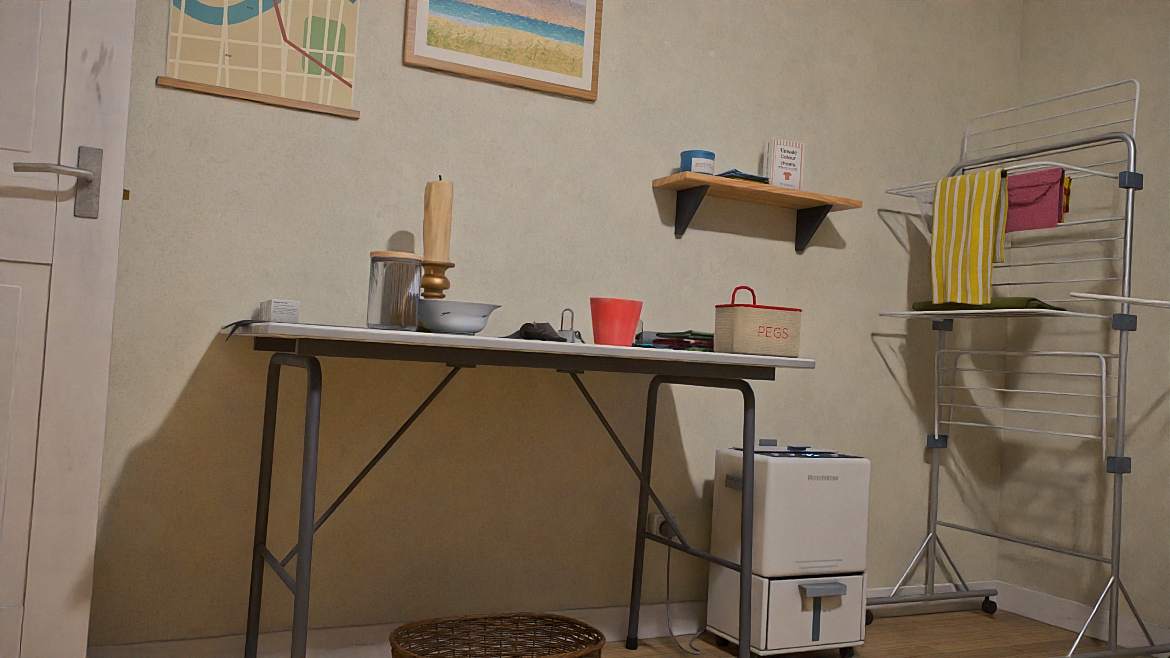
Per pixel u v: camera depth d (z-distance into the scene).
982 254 2.590
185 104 2.115
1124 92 2.987
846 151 2.975
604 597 2.587
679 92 2.698
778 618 2.432
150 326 2.082
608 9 2.595
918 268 3.113
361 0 2.291
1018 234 3.286
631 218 2.627
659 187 2.652
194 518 2.122
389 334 1.691
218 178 2.145
